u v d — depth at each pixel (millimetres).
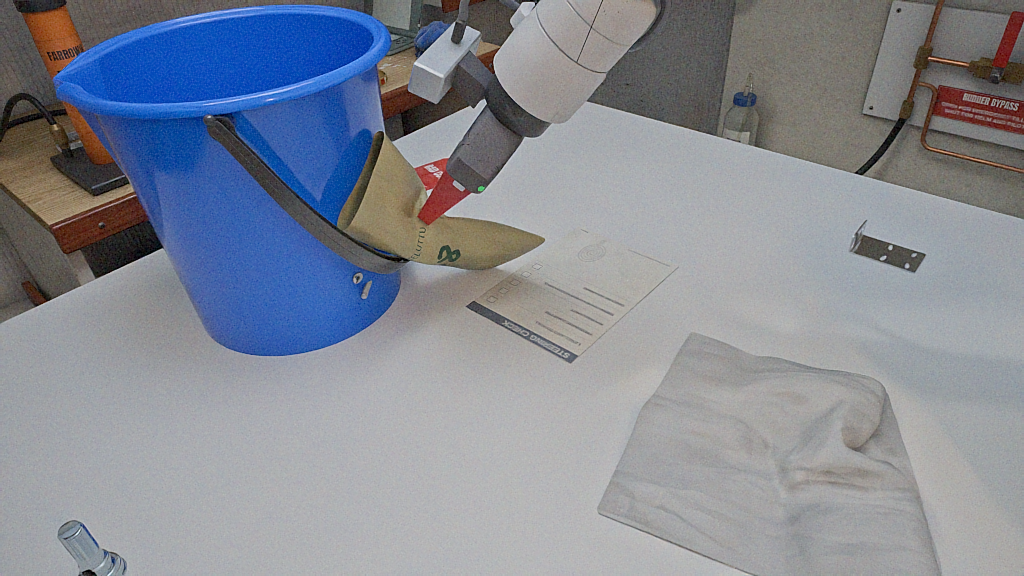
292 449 571
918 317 672
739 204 858
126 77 631
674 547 485
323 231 541
